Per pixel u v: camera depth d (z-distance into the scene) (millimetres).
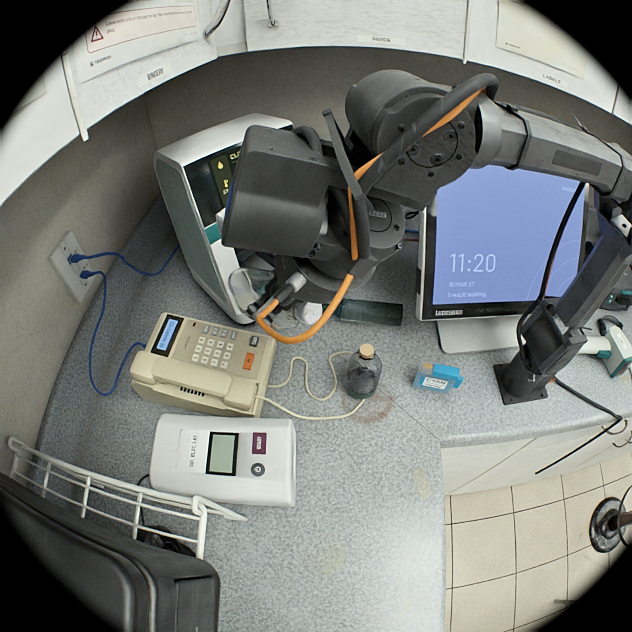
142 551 159
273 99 644
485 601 870
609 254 285
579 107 537
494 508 1142
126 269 638
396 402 523
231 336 557
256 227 178
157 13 152
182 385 462
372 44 311
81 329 497
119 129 542
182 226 524
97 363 538
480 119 148
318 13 277
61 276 439
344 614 317
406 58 547
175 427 421
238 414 489
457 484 922
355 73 589
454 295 509
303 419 509
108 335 578
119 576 101
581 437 633
